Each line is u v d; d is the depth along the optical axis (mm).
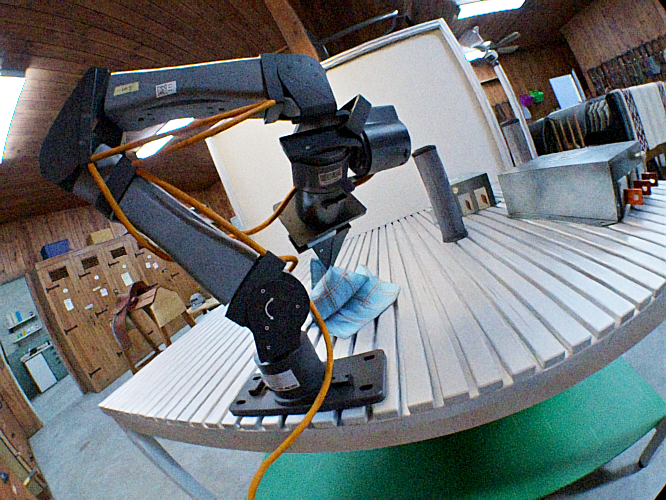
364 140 245
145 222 189
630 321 122
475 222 585
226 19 1656
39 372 3191
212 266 207
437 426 198
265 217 1246
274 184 1196
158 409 314
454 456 504
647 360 405
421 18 2520
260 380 285
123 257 3609
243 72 207
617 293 152
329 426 210
